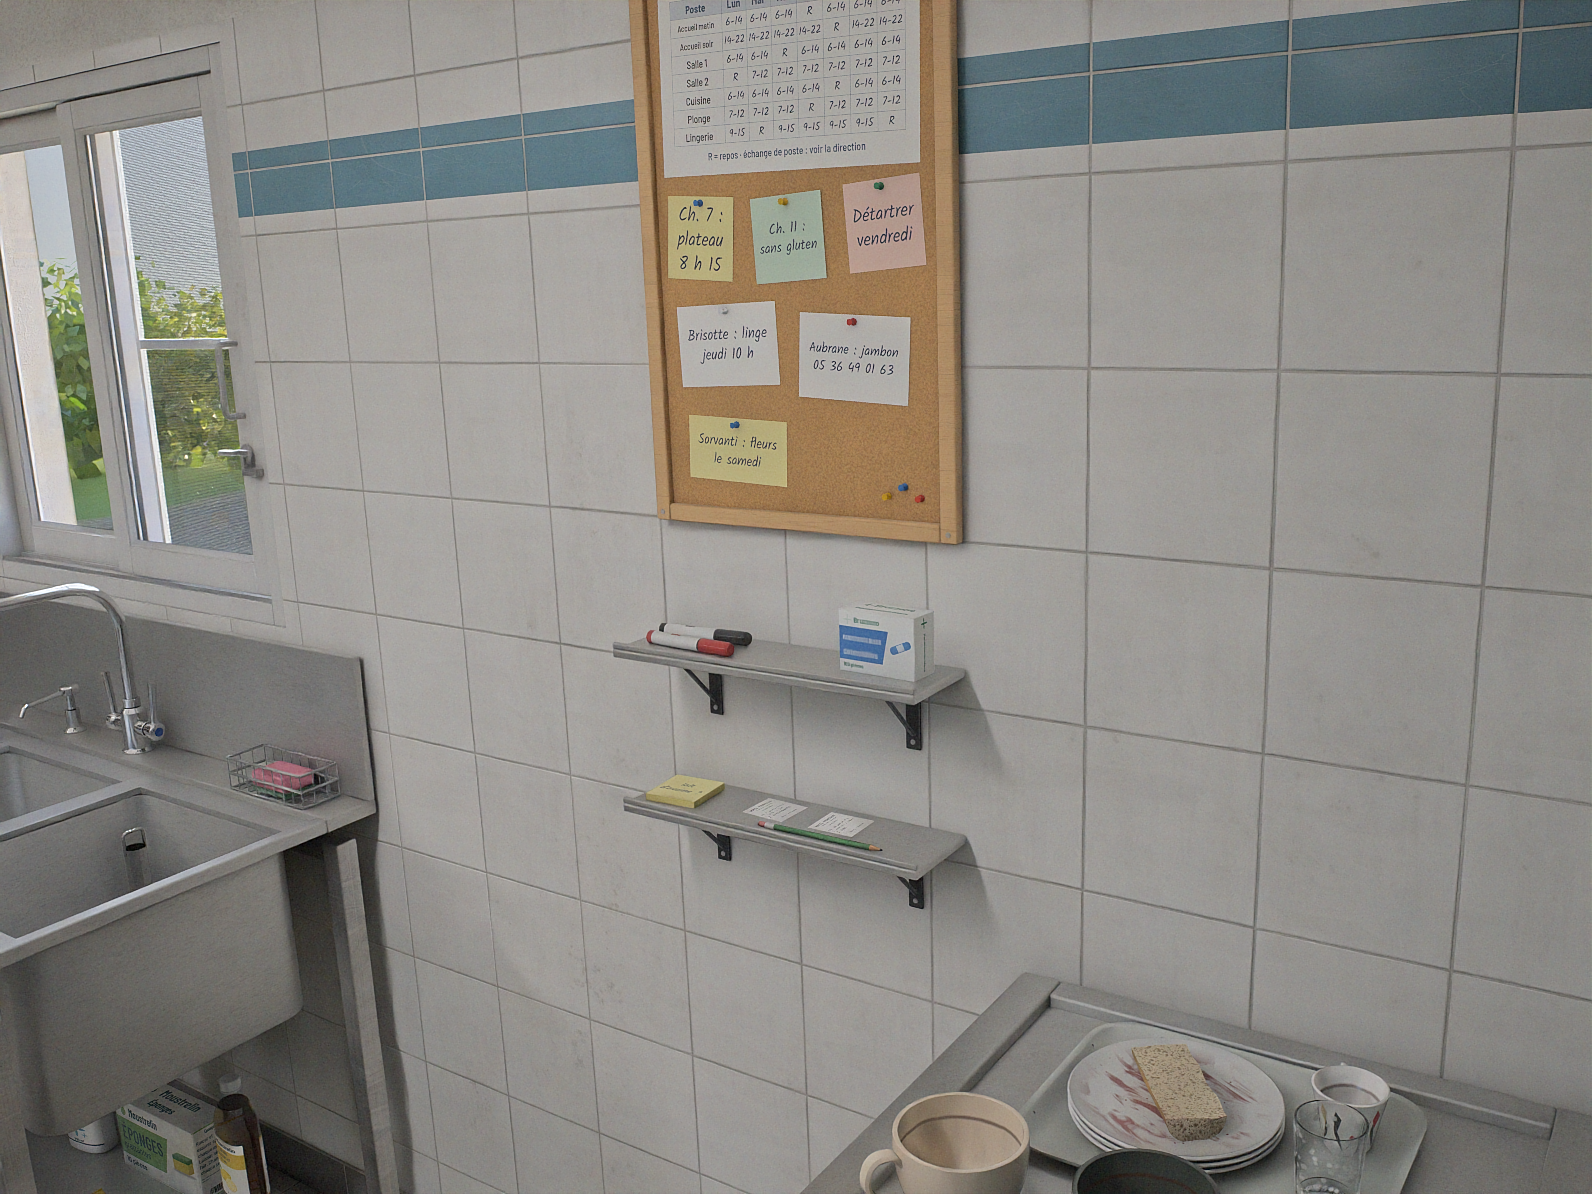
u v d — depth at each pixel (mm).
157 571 2601
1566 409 1248
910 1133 1310
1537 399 1260
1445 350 1295
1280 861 1488
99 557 2782
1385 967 1448
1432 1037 1435
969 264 1546
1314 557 1403
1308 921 1485
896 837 1702
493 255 1940
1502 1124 1363
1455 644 1344
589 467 1922
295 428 2262
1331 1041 1498
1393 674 1383
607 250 1826
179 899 2080
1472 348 1282
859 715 1756
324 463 2239
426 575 2157
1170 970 1588
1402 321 1310
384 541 2196
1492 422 1285
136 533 2635
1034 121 1470
